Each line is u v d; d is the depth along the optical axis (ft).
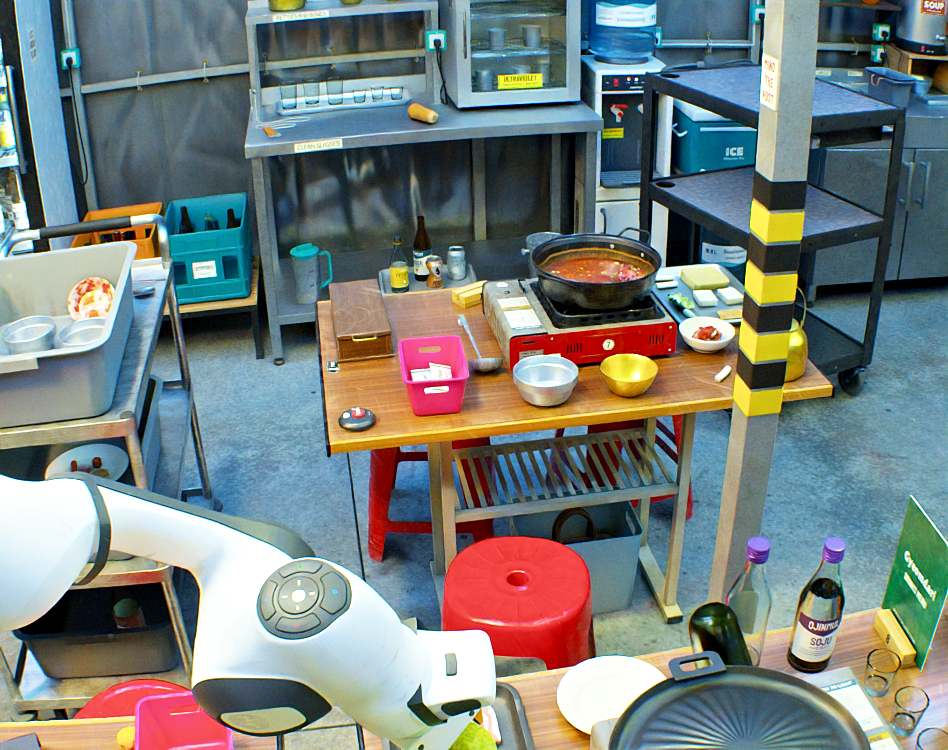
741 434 5.416
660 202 11.031
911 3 12.635
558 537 8.226
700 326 7.416
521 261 13.279
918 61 13.710
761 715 3.657
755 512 5.661
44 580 2.113
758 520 5.696
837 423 10.945
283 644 2.305
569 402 6.651
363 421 6.377
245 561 2.638
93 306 6.825
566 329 6.920
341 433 6.362
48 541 2.144
